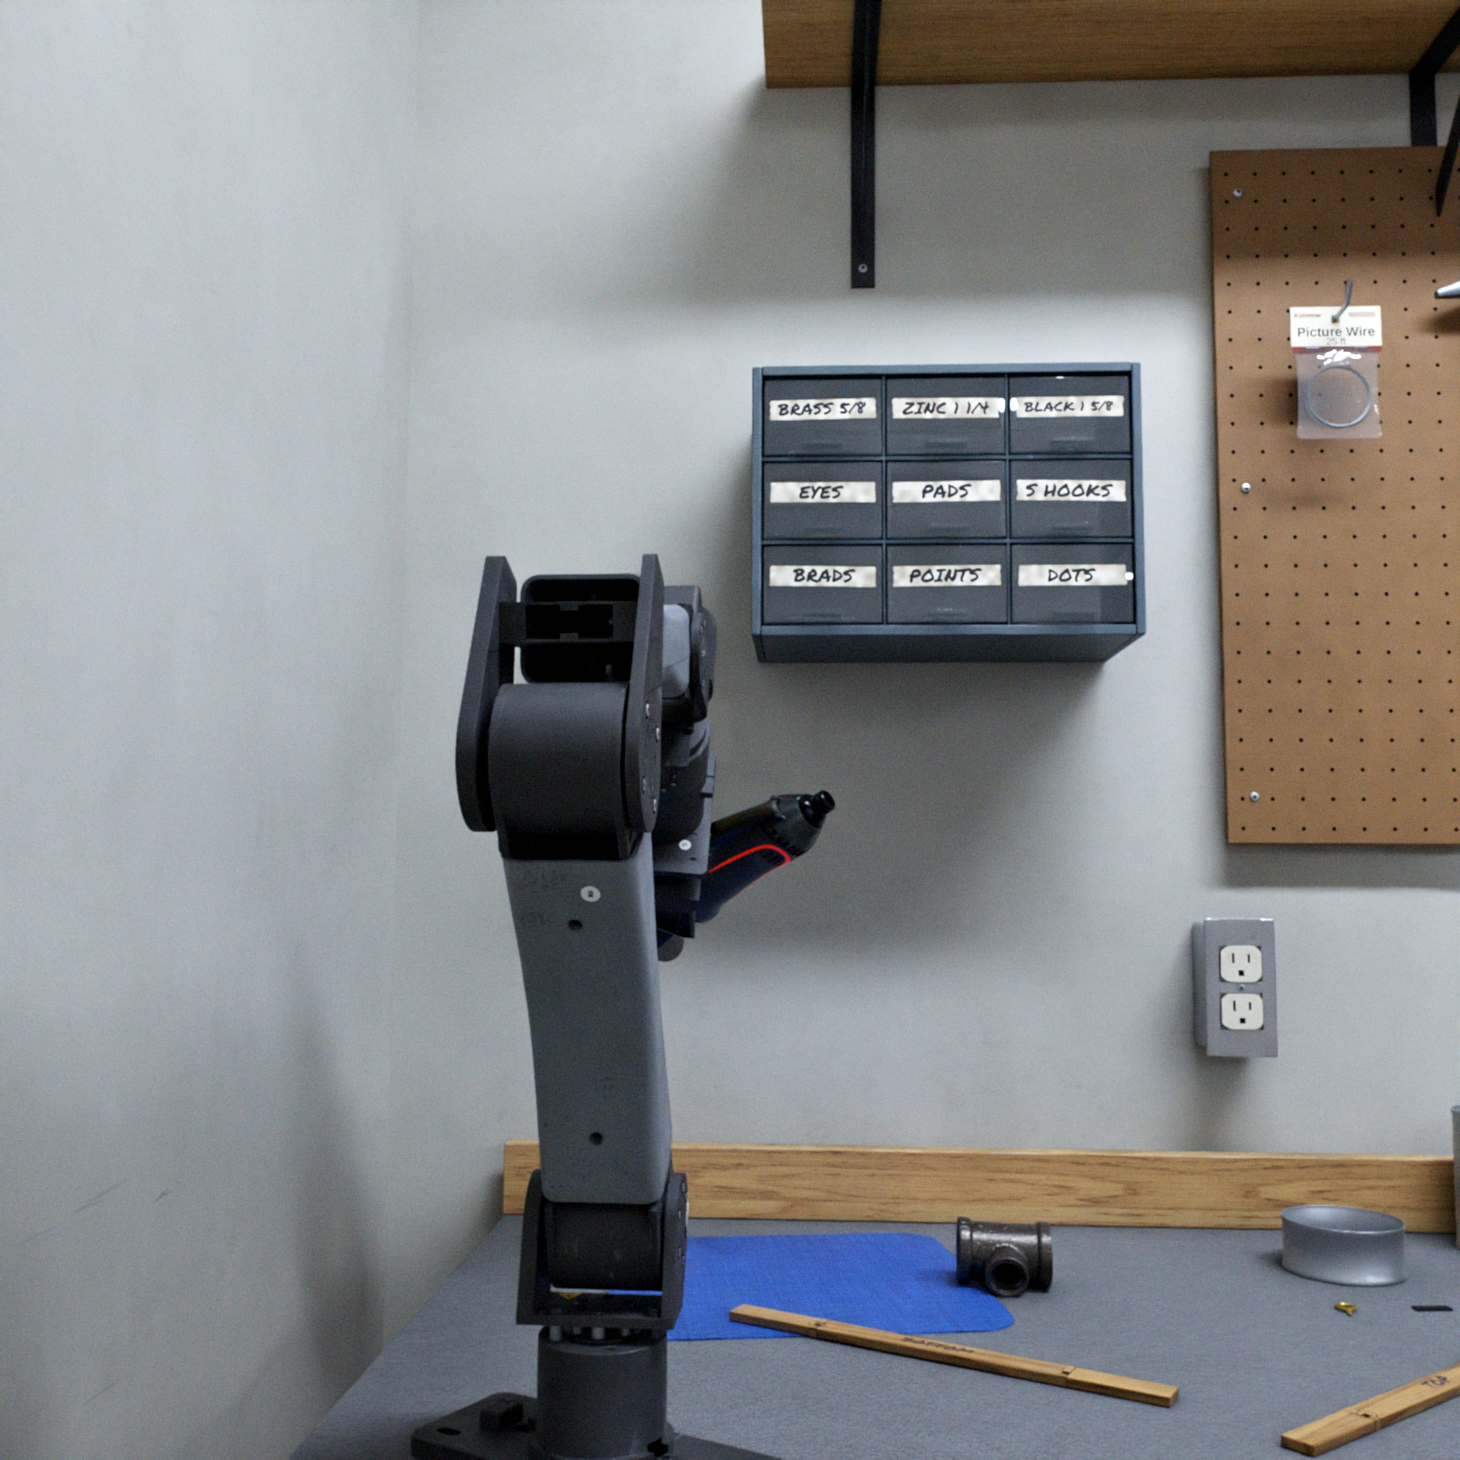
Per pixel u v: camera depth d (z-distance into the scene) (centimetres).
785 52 130.0
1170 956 126.7
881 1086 127.1
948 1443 75.5
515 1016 129.4
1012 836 128.5
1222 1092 125.4
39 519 70.6
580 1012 67.3
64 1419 73.0
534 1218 72.4
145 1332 81.9
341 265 115.9
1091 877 127.8
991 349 132.7
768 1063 127.8
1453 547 126.3
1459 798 124.3
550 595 70.9
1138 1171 121.9
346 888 117.3
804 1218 123.1
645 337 134.6
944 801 129.1
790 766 130.1
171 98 85.1
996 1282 101.7
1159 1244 116.1
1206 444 130.8
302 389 107.0
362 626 121.4
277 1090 102.2
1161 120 133.8
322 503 111.5
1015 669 129.8
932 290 133.5
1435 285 128.6
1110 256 132.9
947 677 130.1
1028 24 125.4
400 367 132.6
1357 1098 124.8
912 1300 100.1
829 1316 96.4
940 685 130.1
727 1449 71.9
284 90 103.3
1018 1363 85.8
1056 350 132.3
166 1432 84.6
